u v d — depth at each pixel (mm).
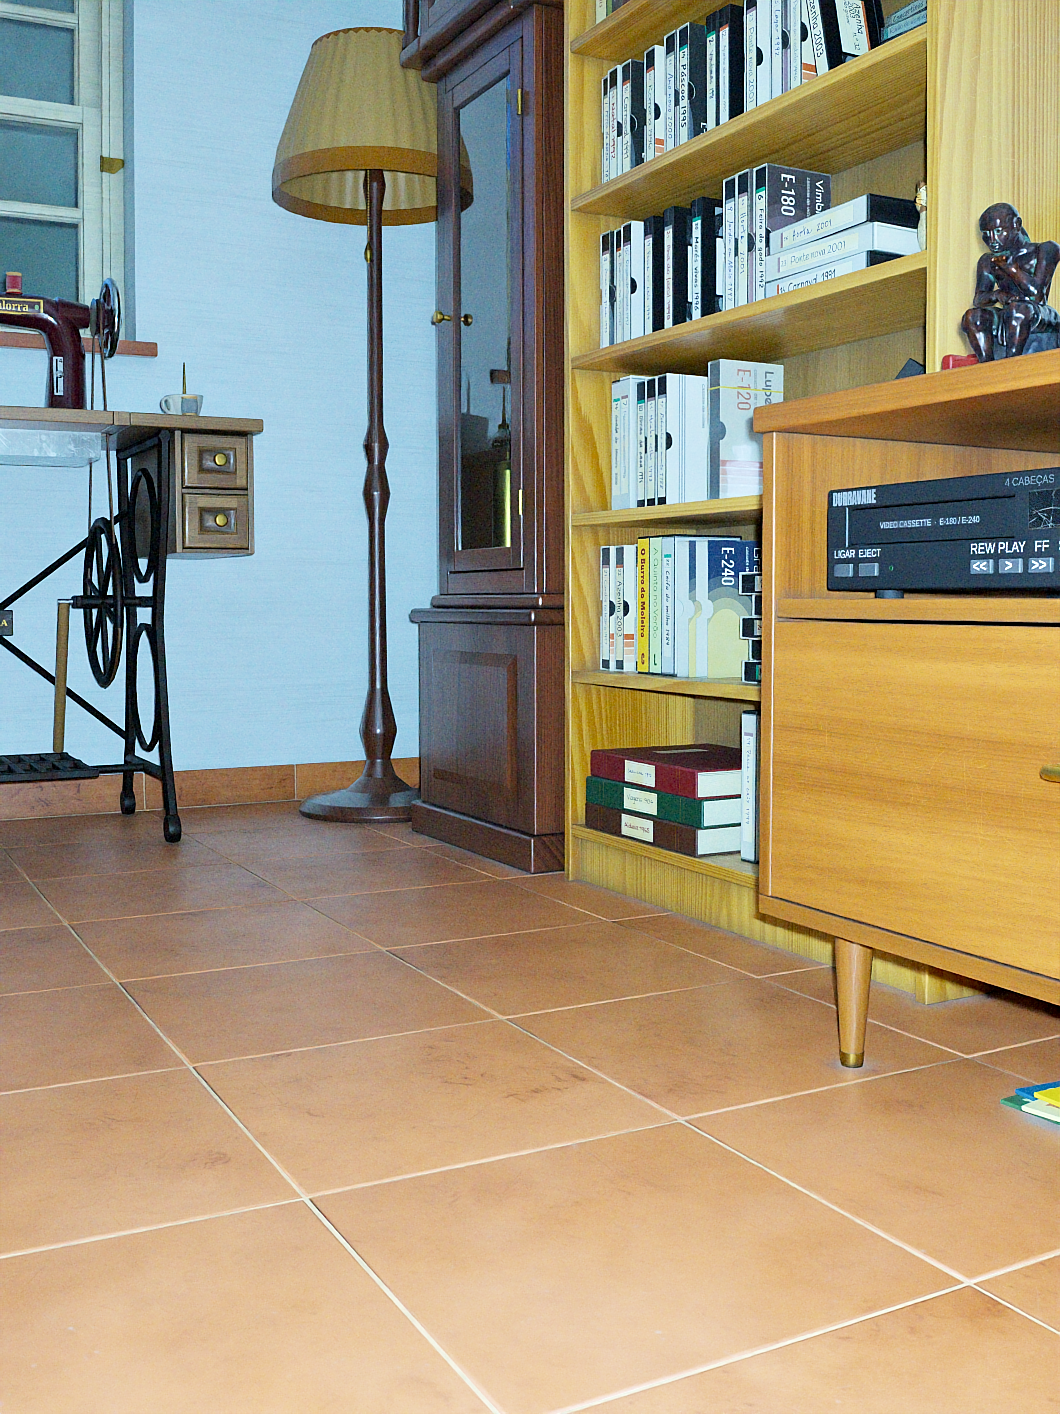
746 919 1828
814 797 1261
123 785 2873
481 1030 1435
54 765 2591
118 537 2893
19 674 2817
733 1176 1065
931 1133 1146
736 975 1642
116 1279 898
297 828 2716
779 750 1304
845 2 1700
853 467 1343
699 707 2280
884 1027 1437
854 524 1239
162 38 2867
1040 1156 1094
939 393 1098
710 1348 814
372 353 2859
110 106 2923
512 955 1739
